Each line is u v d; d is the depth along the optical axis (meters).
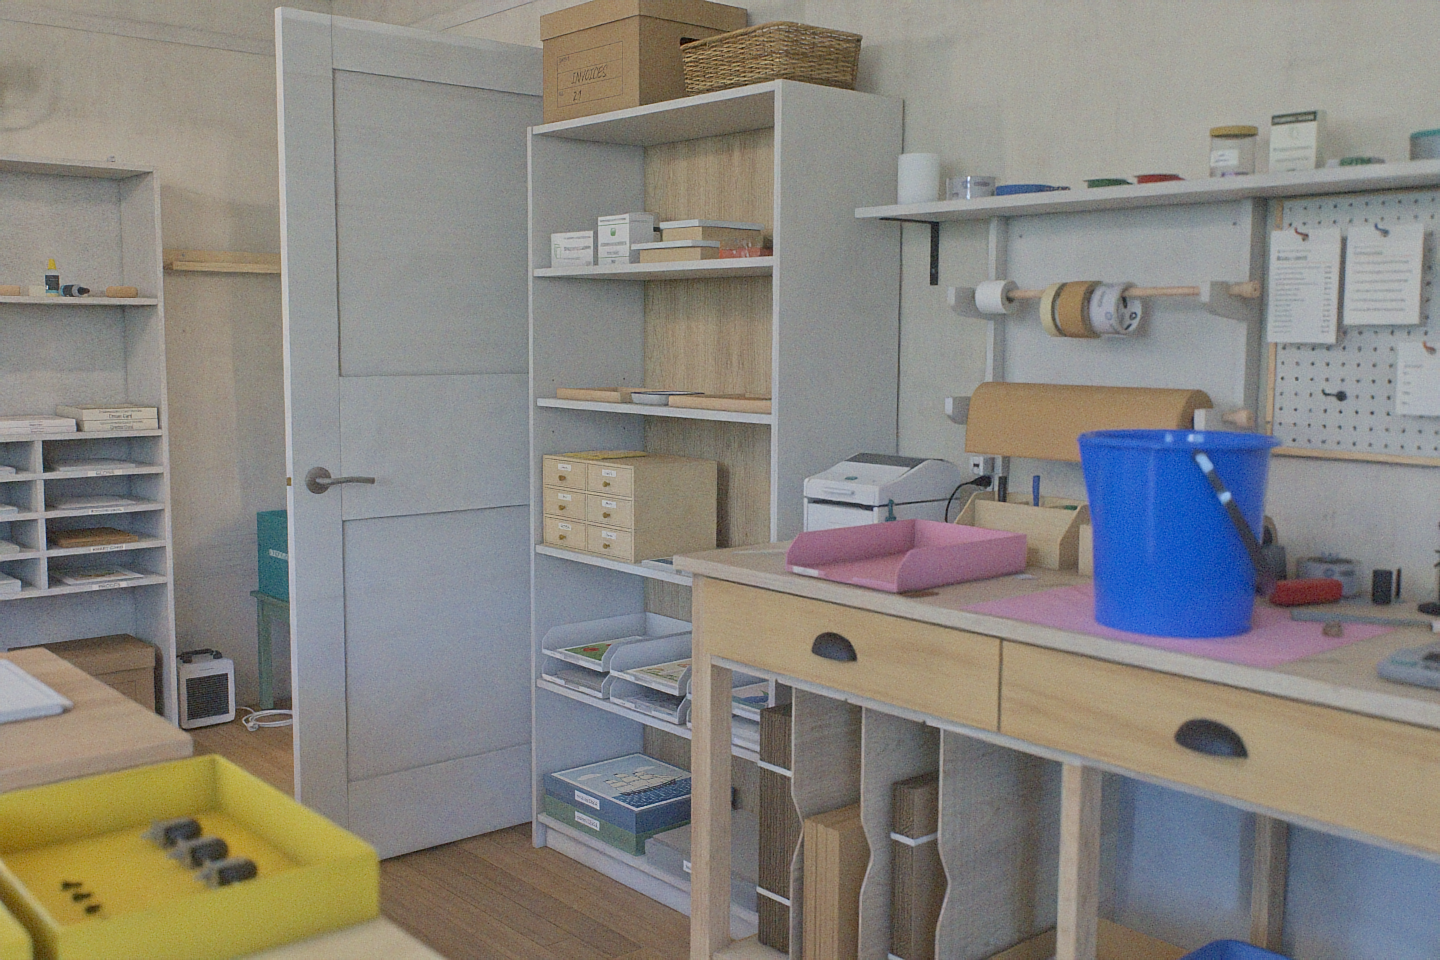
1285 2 2.343
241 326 4.830
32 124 4.352
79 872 1.534
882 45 3.020
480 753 3.664
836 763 2.582
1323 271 2.253
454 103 3.459
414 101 3.389
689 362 3.552
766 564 2.514
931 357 2.971
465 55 3.456
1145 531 1.916
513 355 3.629
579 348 3.558
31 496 4.194
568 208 3.501
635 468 3.224
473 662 3.627
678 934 3.091
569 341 3.536
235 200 4.781
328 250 3.268
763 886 2.683
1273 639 1.915
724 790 2.648
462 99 3.472
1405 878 2.283
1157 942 2.424
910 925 2.398
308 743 3.339
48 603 4.482
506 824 3.723
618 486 3.268
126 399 4.585
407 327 3.427
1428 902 2.258
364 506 3.381
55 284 4.239
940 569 2.294
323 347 3.280
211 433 4.794
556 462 3.456
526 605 3.719
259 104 4.807
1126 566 1.943
